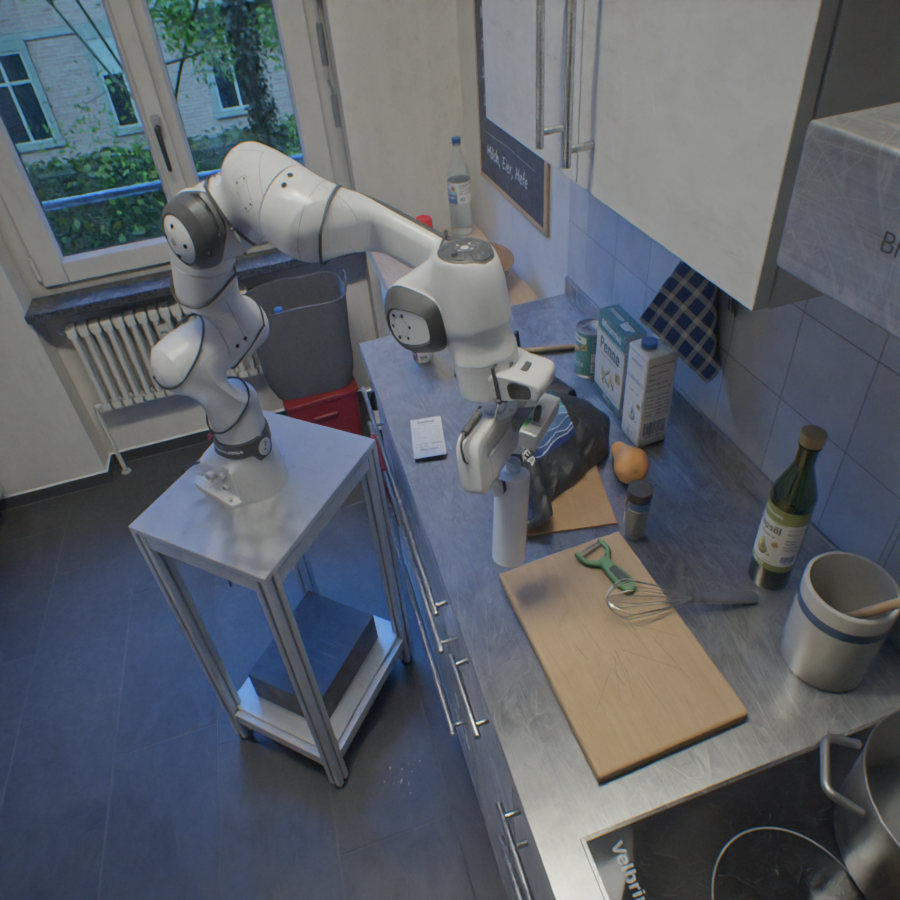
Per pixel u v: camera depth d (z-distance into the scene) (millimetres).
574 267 1786
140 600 2380
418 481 1338
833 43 495
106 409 2720
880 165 318
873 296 339
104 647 2239
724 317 1201
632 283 1499
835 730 889
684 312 1197
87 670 2176
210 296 1135
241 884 1657
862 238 338
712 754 880
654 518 1206
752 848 789
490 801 1376
